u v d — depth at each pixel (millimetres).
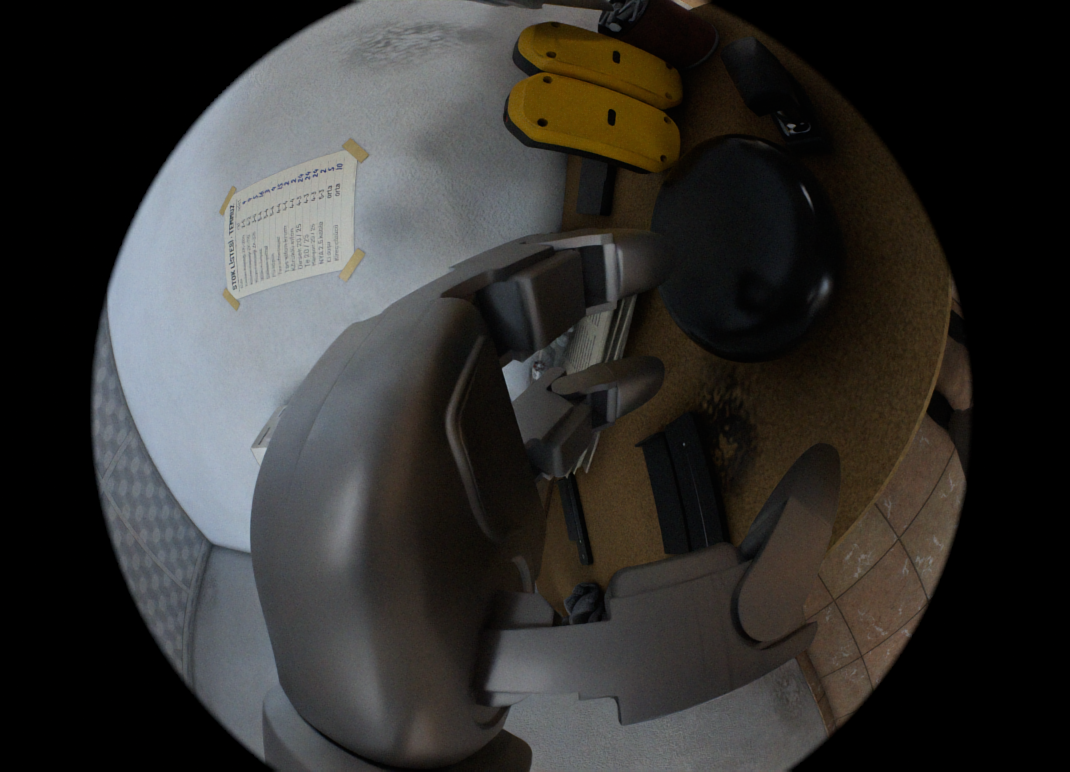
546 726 408
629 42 64
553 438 99
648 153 136
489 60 192
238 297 284
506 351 74
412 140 264
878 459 54
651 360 122
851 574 344
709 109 90
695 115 105
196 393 316
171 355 236
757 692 348
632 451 283
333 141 214
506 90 241
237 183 162
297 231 280
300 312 357
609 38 61
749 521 140
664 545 221
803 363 101
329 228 302
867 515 349
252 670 252
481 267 61
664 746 295
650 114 113
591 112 112
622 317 248
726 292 92
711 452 178
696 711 376
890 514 254
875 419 58
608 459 334
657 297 220
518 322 67
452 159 303
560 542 530
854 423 71
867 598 231
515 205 371
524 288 59
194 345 269
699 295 108
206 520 484
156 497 263
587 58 78
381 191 300
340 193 276
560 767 282
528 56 78
